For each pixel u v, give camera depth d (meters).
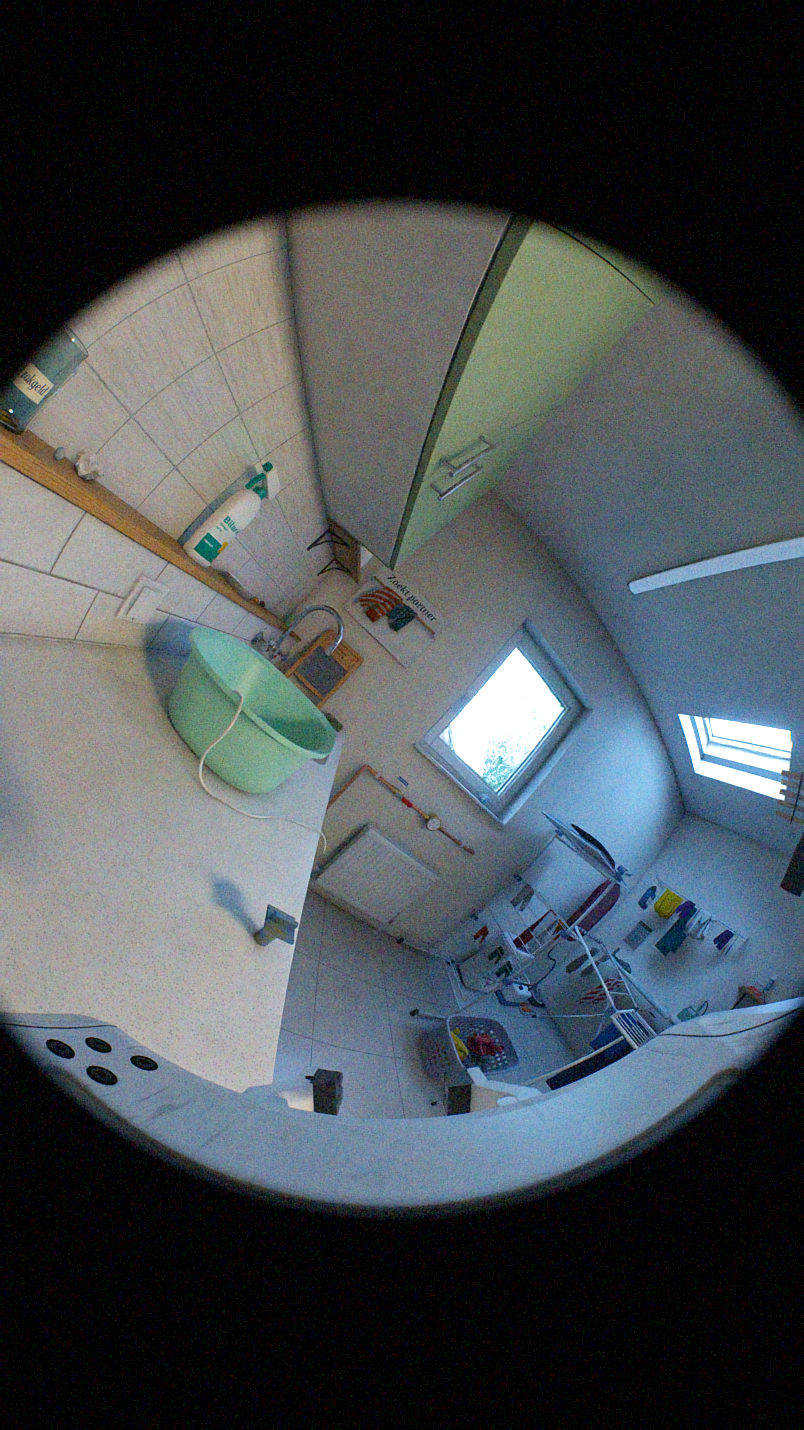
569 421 0.676
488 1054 0.701
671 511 0.644
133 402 0.112
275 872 0.314
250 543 0.665
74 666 0.220
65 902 0.073
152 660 0.430
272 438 0.395
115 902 0.114
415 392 0.241
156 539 0.269
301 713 0.662
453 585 1.461
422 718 1.507
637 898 1.844
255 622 0.820
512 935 1.652
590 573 1.379
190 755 0.355
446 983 1.418
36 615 0.145
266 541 0.721
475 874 1.650
